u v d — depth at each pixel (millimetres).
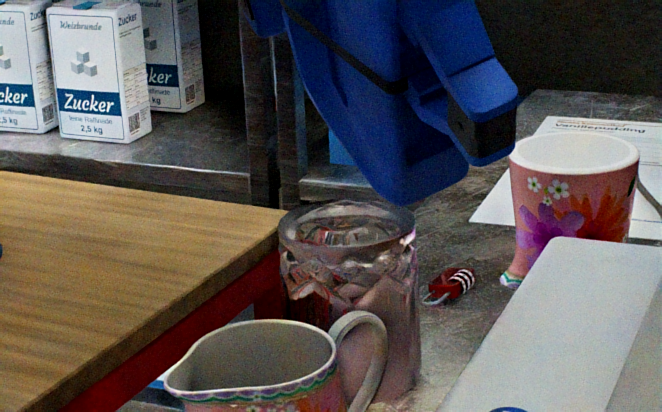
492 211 964
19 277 794
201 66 2351
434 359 737
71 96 2156
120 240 848
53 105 2250
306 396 534
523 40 2183
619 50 2118
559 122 1183
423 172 477
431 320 788
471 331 770
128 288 770
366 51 428
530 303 664
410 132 467
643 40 2096
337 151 1983
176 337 758
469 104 381
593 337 622
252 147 1941
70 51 2125
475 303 809
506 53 2203
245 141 2131
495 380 585
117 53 2089
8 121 2244
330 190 1911
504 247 897
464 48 389
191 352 562
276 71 1879
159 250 827
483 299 814
